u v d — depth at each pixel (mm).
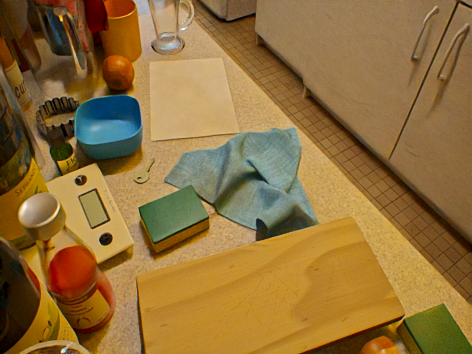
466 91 1191
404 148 1483
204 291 414
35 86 668
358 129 1668
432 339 401
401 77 1381
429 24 1219
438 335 404
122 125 608
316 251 453
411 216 1513
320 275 433
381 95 1490
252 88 698
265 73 2074
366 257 451
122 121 611
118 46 698
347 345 416
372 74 1492
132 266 462
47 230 300
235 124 630
